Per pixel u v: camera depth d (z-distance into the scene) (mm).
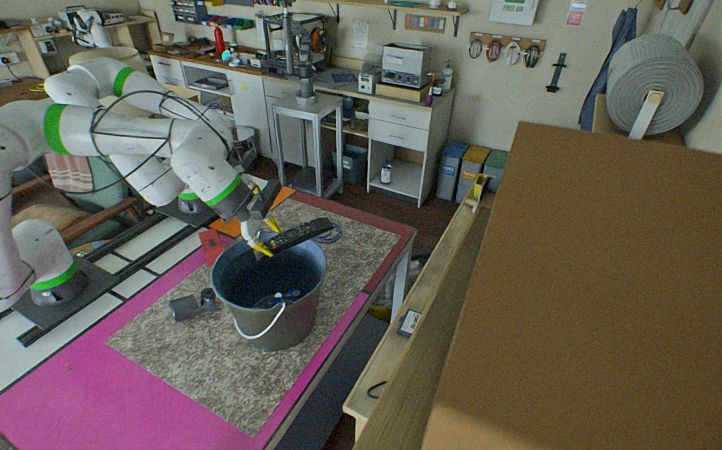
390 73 2931
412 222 3200
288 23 2581
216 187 881
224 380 1058
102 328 1192
